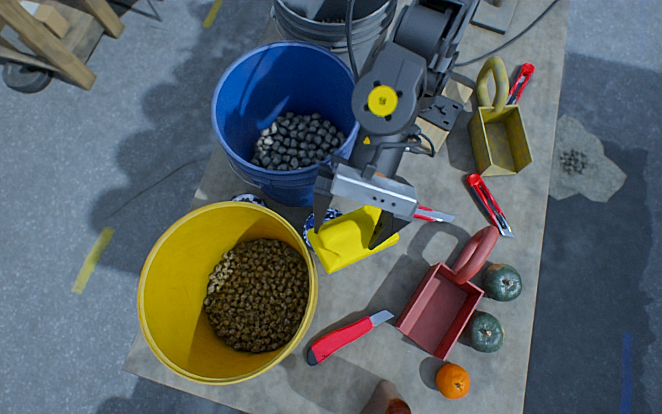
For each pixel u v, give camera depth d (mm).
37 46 1491
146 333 477
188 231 552
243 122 707
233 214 568
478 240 701
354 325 668
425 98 753
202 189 782
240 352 650
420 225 750
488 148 723
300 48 618
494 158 787
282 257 720
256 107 724
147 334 477
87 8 1704
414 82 317
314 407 653
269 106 753
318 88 712
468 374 665
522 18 905
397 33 383
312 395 658
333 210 710
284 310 680
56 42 1564
